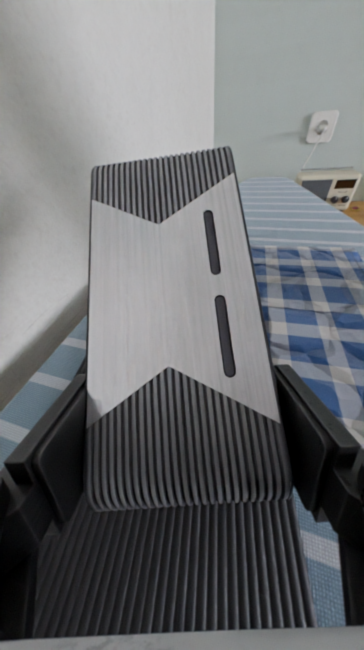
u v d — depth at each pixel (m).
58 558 0.111
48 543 0.115
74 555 0.111
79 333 0.229
